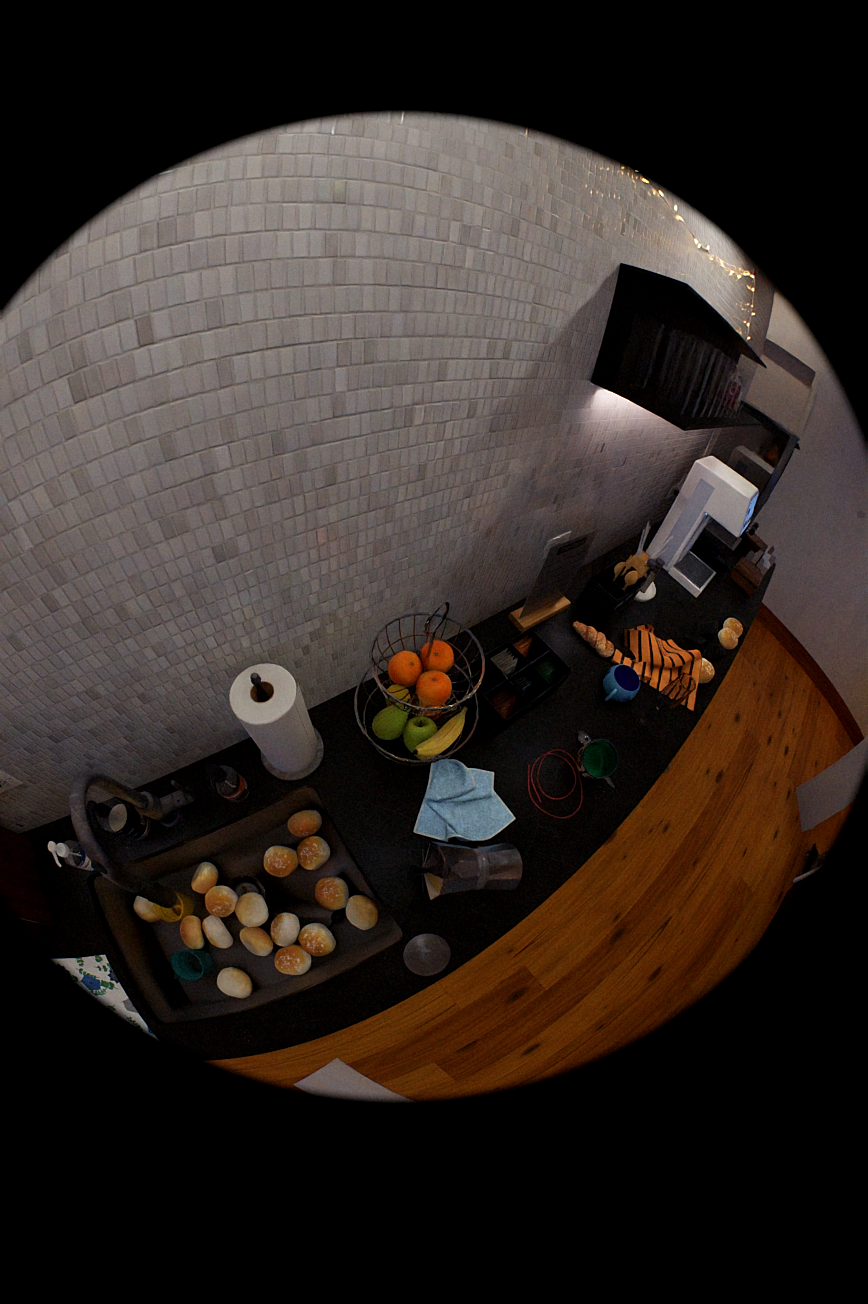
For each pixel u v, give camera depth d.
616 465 0.924
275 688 0.589
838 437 1.230
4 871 0.345
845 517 1.419
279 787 0.740
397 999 0.460
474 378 0.484
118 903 0.565
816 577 1.825
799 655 2.101
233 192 0.175
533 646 0.981
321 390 0.385
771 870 1.086
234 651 0.598
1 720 0.363
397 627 0.845
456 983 0.990
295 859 0.784
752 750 1.643
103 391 0.249
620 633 1.096
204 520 0.414
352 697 0.904
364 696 0.908
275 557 0.519
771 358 1.520
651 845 1.348
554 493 0.833
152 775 0.693
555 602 1.134
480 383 0.496
